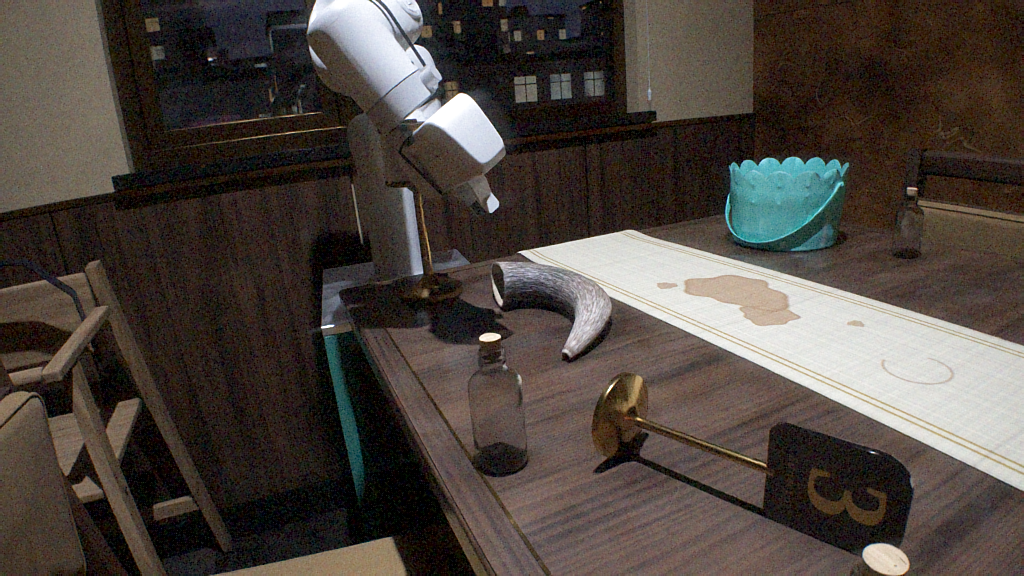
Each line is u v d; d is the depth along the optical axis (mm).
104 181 1127
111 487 830
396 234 1016
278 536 1435
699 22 1608
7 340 976
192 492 1275
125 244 1162
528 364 575
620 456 415
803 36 1536
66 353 800
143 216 1164
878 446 391
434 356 614
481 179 615
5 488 446
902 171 1359
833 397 458
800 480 315
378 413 1504
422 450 451
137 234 1168
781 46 1613
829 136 1536
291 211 1287
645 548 327
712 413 458
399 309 773
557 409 487
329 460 1482
